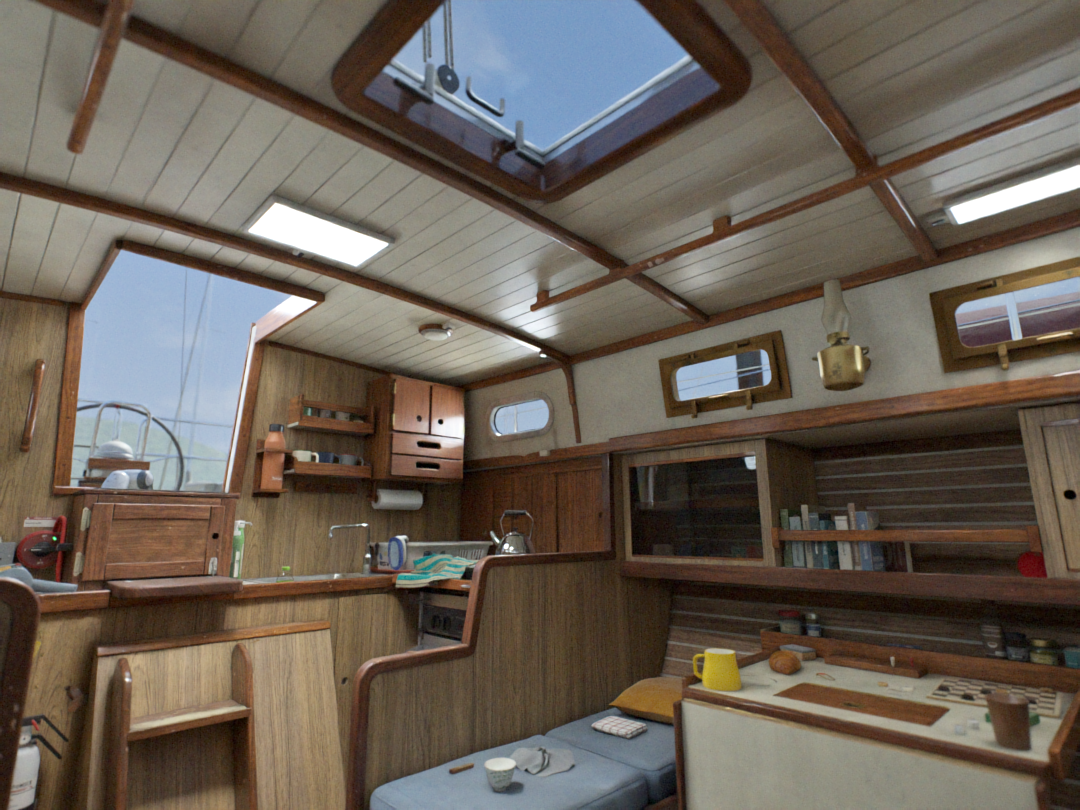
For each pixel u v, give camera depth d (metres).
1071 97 1.045
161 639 1.788
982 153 1.261
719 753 1.428
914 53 1.023
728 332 2.065
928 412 1.625
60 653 1.667
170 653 1.780
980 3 0.928
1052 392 1.439
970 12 0.944
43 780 1.602
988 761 1.088
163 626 1.845
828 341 1.648
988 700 1.151
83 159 1.291
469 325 2.328
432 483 3.043
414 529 2.927
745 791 1.371
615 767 1.611
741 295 1.947
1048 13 0.942
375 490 2.701
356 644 2.266
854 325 1.777
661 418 2.264
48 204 1.463
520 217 1.515
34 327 2.019
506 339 2.454
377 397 2.775
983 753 1.097
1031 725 1.242
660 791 1.618
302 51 1.016
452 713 1.726
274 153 1.294
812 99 1.099
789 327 1.915
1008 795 1.044
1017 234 1.492
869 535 1.759
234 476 2.377
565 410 2.618
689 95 1.140
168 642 1.787
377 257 1.796
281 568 2.460
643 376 2.321
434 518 3.018
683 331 2.174
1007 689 1.500
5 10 0.911
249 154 1.295
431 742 1.665
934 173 1.330
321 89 1.107
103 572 1.843
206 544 2.057
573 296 1.897
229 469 2.405
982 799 1.069
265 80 1.070
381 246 1.695
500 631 1.894
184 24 0.953
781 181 1.382
